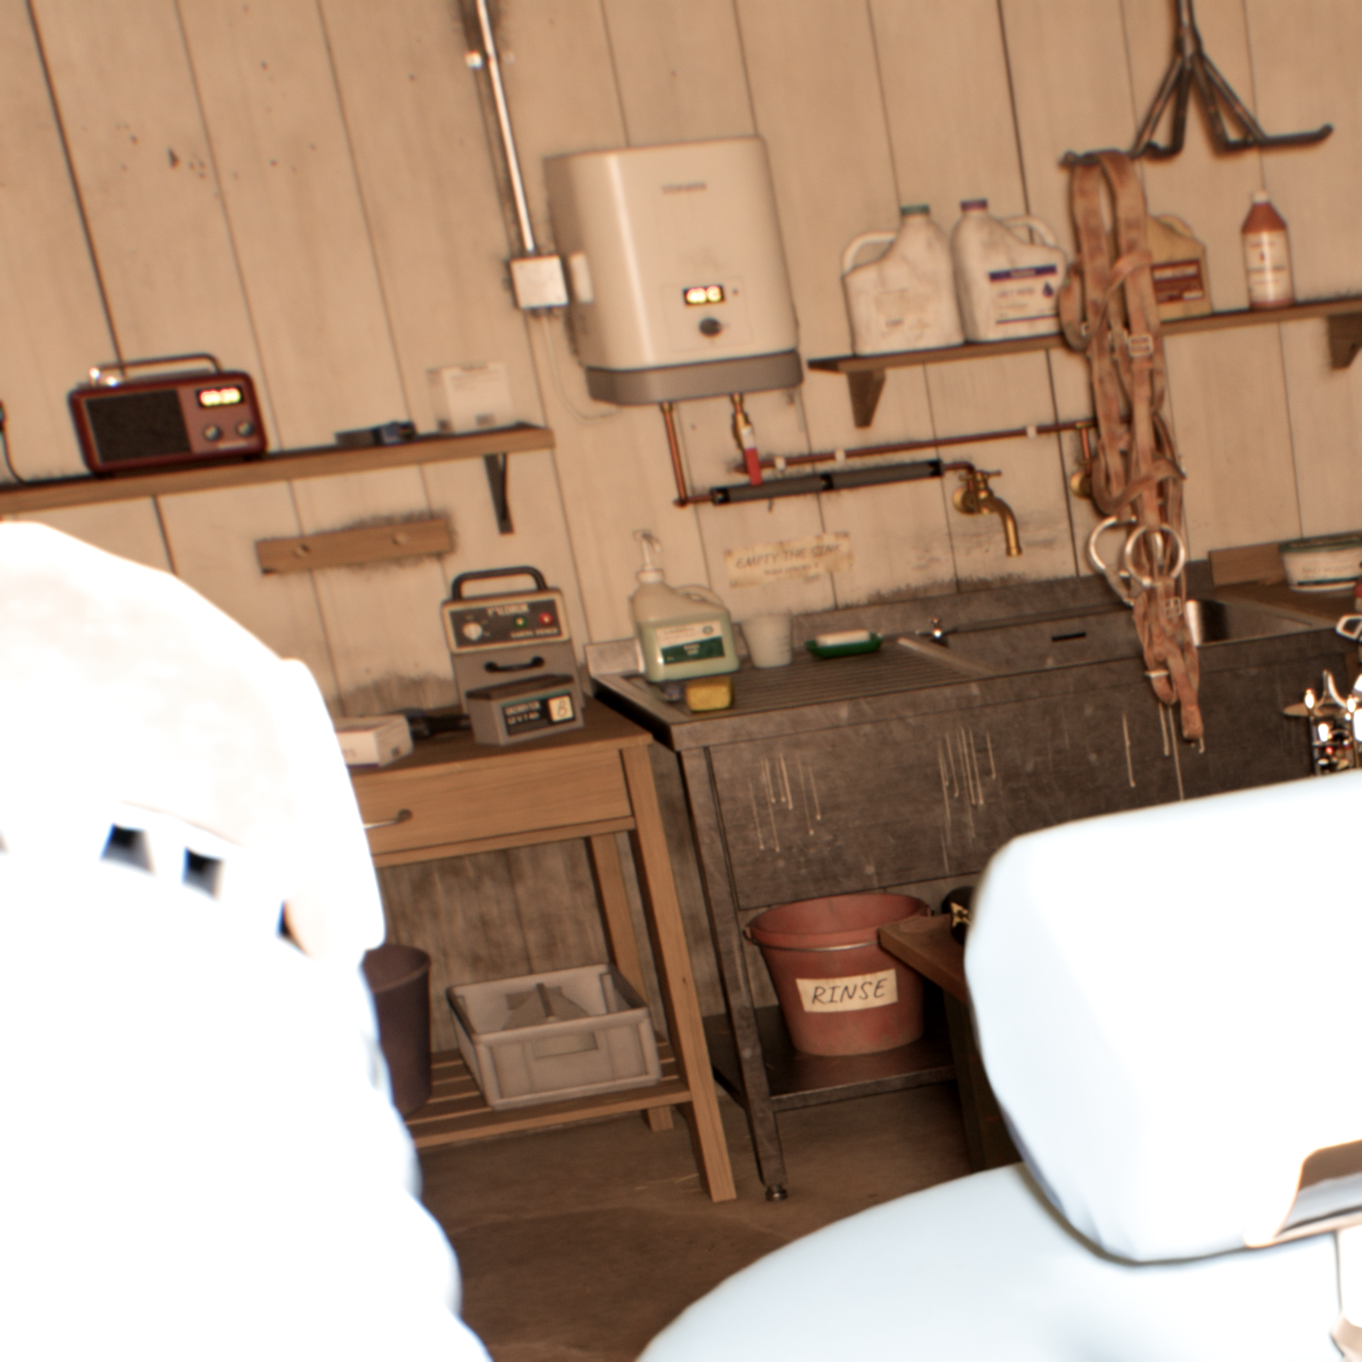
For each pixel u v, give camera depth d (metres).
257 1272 0.331
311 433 5.008
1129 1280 0.853
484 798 4.740
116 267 4.839
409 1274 0.366
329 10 4.800
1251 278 5.226
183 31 4.759
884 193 5.138
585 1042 5.072
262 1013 0.378
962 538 5.377
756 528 5.269
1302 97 5.284
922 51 5.078
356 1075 0.399
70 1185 0.336
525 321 5.051
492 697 4.749
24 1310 0.318
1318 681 4.998
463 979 5.391
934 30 5.072
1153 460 3.196
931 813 4.885
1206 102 3.015
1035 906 0.695
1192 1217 0.681
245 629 5.083
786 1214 4.987
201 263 4.872
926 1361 0.791
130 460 4.731
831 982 5.110
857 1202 5.009
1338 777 0.717
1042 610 5.445
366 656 5.154
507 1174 5.338
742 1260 4.796
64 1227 0.327
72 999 0.353
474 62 4.883
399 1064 4.952
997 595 5.412
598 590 5.228
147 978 0.368
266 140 4.838
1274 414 5.463
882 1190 5.055
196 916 0.376
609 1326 4.575
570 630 5.004
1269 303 5.230
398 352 5.004
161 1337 0.318
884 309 5.059
